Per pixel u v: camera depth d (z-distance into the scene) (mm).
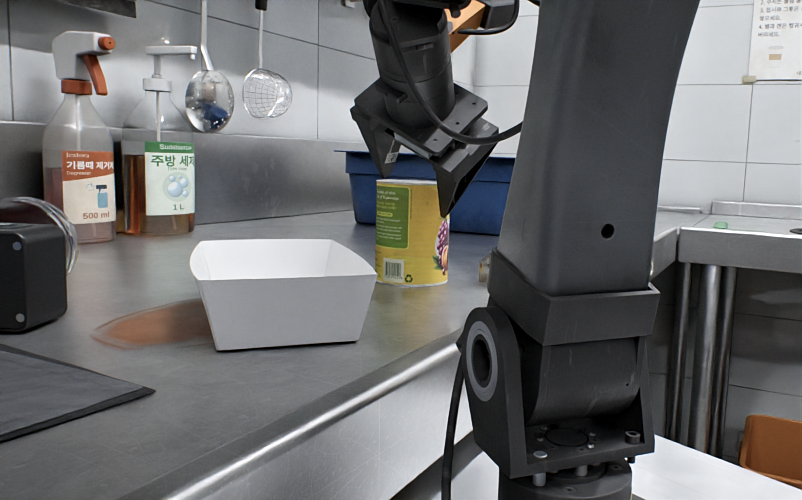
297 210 1321
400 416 349
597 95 273
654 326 1895
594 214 287
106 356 410
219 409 335
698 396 1282
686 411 1881
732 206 1765
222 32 1135
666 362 1891
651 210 299
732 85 1754
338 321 450
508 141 2020
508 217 313
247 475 248
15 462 272
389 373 350
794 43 1683
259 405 342
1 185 817
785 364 1765
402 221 654
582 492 296
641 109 284
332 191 1419
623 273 299
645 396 321
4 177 820
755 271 1774
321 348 444
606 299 292
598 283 294
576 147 276
